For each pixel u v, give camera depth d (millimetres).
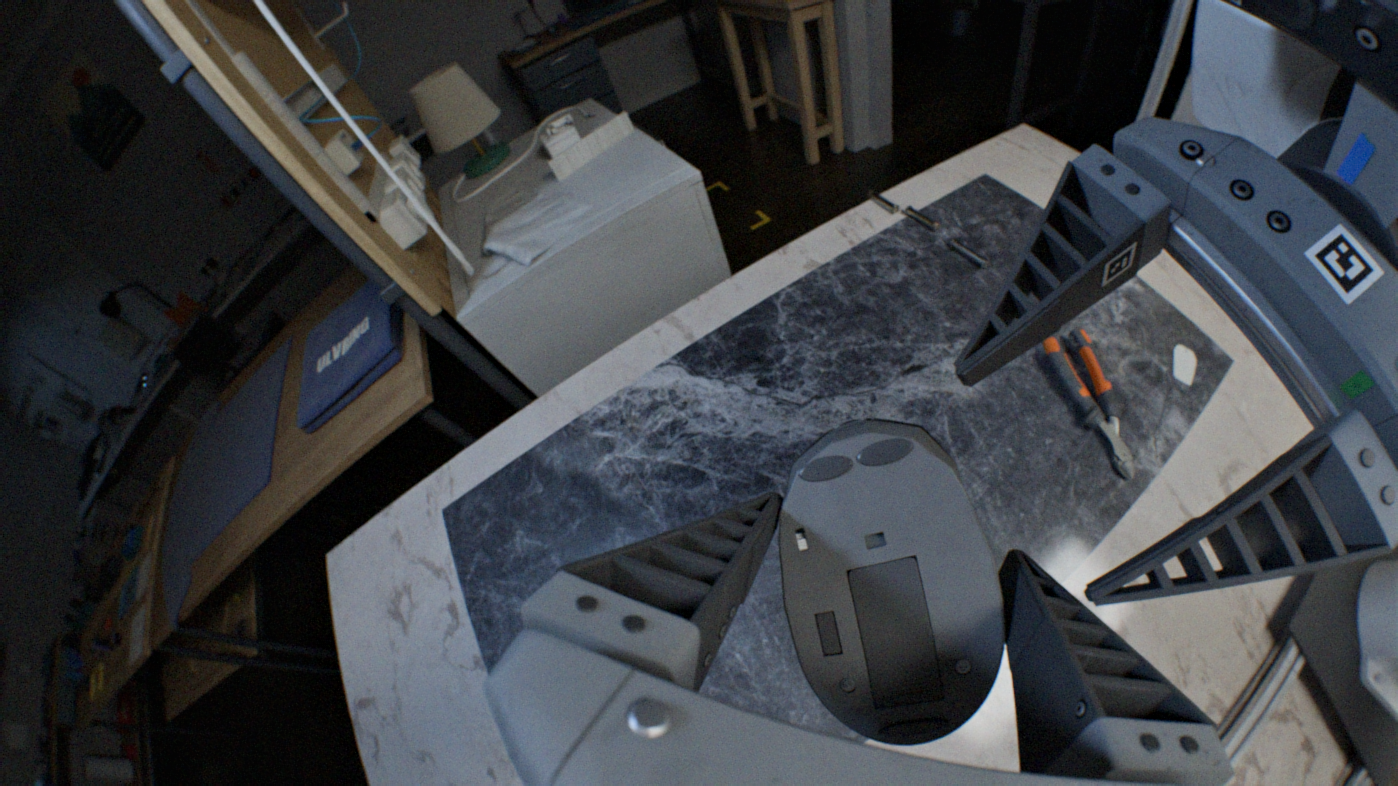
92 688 524
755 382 544
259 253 1588
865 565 126
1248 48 60
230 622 1003
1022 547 380
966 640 109
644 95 2574
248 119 276
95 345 1358
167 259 1499
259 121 286
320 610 1357
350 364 677
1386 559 176
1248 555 61
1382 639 135
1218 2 59
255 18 300
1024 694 86
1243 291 75
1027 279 125
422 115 716
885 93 1615
